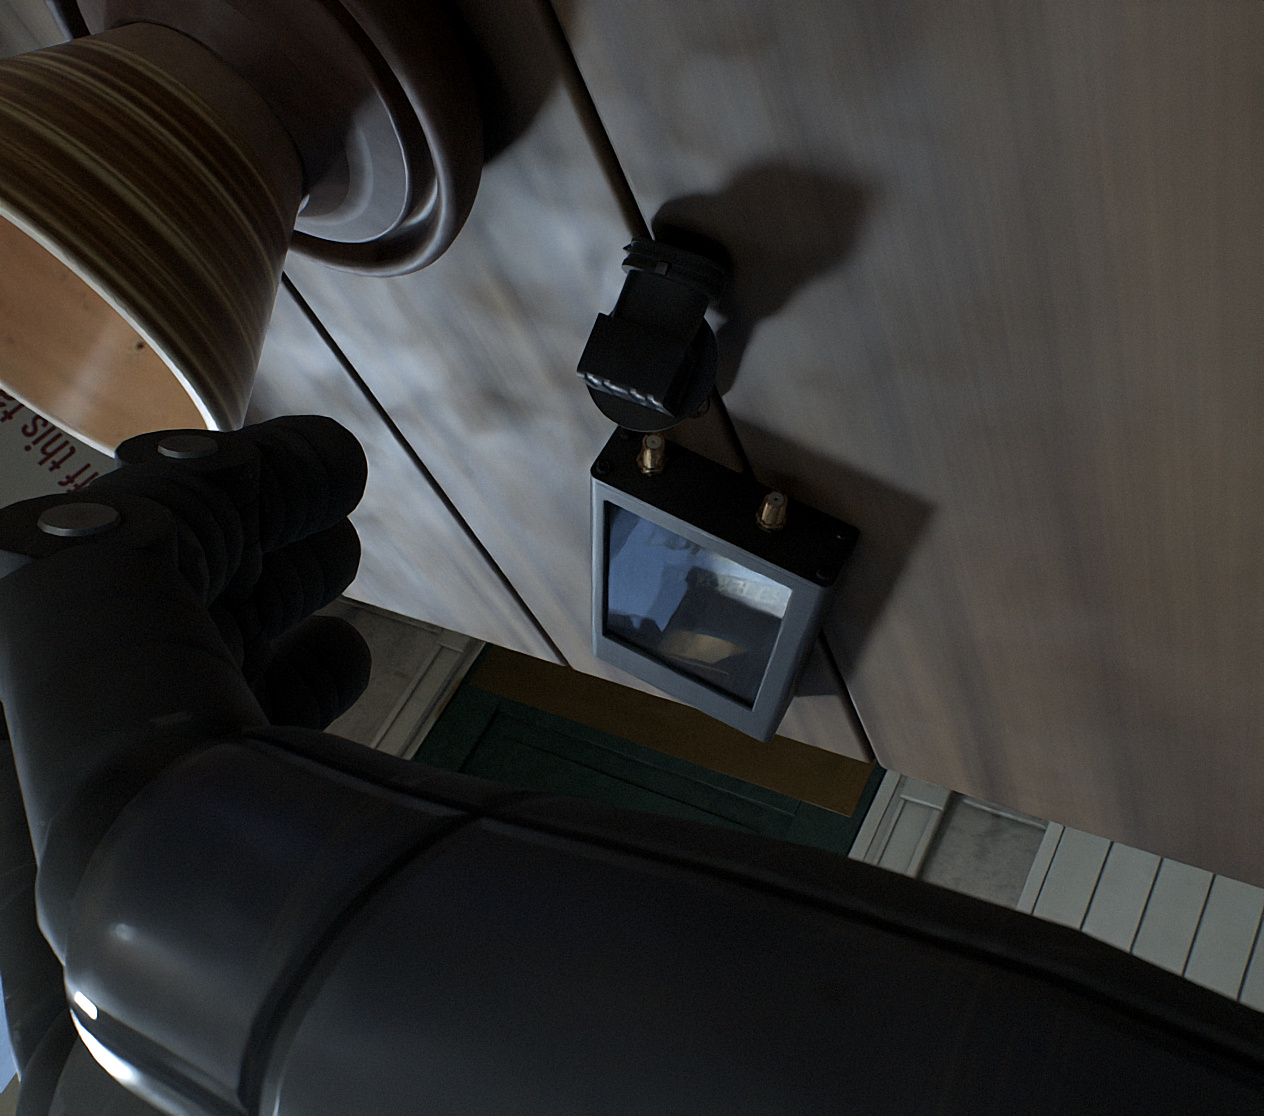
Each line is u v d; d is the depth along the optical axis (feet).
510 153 0.940
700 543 1.150
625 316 0.914
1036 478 0.950
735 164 0.835
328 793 0.196
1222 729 1.110
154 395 0.925
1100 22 0.630
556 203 0.962
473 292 1.124
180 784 0.200
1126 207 0.712
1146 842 1.371
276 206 0.831
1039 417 0.892
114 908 0.190
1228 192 0.673
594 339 0.916
